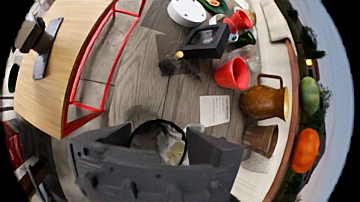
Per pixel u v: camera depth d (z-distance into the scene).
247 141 0.468
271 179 0.396
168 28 0.320
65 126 0.208
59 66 0.168
